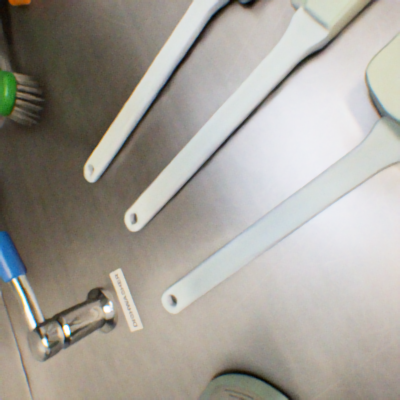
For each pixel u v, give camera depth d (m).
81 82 0.217
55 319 0.188
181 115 0.164
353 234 0.118
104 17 0.196
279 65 0.121
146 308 0.195
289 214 0.124
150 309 0.193
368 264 0.116
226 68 0.145
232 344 0.157
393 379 0.114
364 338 0.119
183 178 0.157
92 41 0.205
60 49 0.229
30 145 0.271
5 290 0.335
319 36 0.110
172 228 0.175
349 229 0.119
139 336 0.202
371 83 0.096
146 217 0.177
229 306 0.156
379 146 0.102
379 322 0.115
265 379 0.147
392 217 0.110
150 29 0.172
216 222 0.156
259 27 0.134
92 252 0.227
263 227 0.132
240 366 0.155
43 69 0.246
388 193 0.110
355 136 0.115
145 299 0.195
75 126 0.226
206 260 0.153
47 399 0.295
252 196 0.143
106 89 0.201
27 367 0.317
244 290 0.150
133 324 0.204
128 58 0.185
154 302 0.190
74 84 0.222
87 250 0.230
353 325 0.121
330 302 0.125
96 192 0.217
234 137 0.146
